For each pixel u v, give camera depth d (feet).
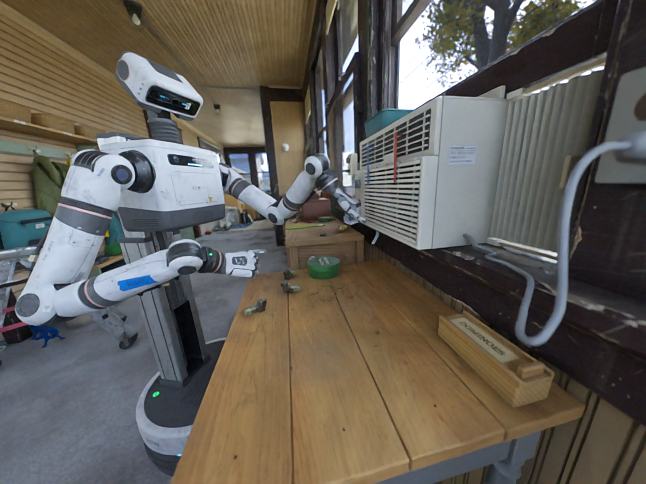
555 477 1.238
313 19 6.783
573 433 1.137
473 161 1.525
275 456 0.917
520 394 1.043
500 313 1.424
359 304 2.053
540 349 1.203
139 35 7.193
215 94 12.020
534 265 1.274
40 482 2.750
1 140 5.418
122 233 8.749
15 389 4.128
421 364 1.349
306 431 1.007
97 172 1.651
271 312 1.985
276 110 11.658
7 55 5.742
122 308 6.951
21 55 6.066
